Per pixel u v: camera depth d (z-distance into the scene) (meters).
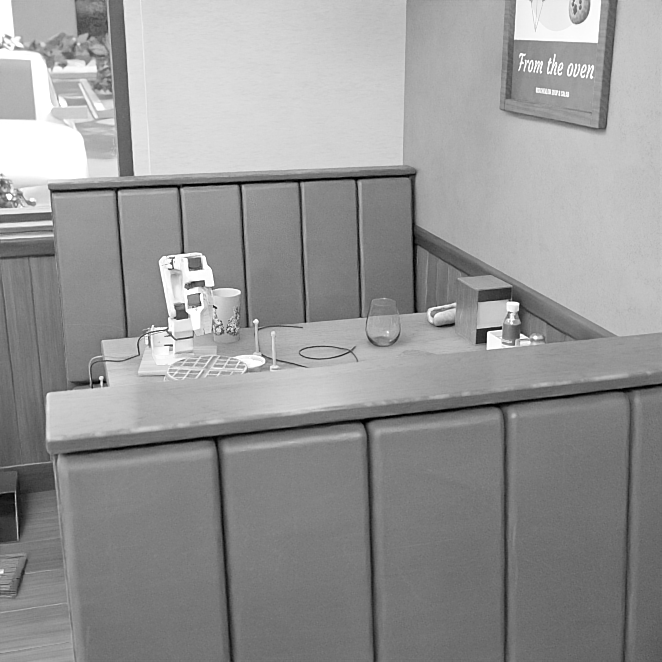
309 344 2.396
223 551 1.158
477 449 1.223
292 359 2.289
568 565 1.294
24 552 2.761
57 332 3.045
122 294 2.877
